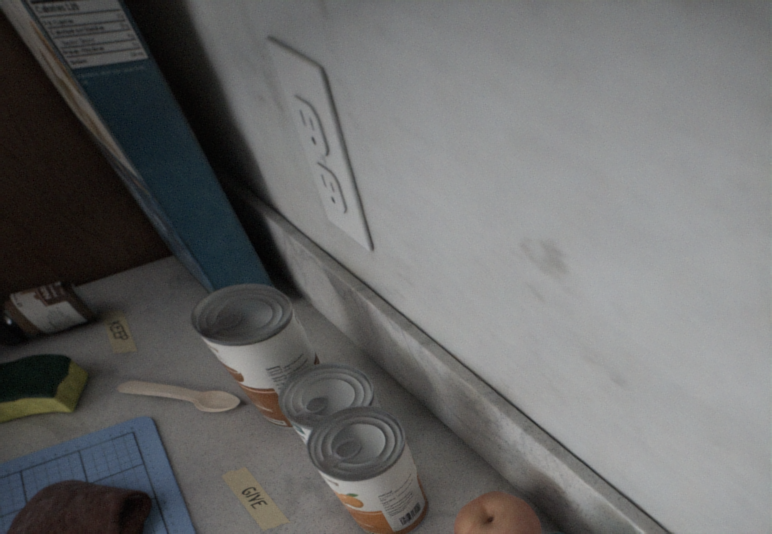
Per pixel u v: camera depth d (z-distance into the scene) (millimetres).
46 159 448
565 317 249
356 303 429
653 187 167
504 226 238
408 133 246
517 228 232
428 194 268
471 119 209
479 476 438
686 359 207
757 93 129
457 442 457
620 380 249
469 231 262
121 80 332
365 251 378
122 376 462
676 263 180
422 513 396
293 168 377
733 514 251
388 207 309
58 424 425
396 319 396
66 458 404
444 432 462
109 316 504
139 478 400
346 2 219
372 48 226
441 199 262
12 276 485
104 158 475
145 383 451
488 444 412
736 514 249
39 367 425
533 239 229
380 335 437
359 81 249
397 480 324
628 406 258
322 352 505
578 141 177
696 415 224
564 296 239
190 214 414
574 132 176
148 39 428
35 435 417
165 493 395
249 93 350
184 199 404
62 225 486
